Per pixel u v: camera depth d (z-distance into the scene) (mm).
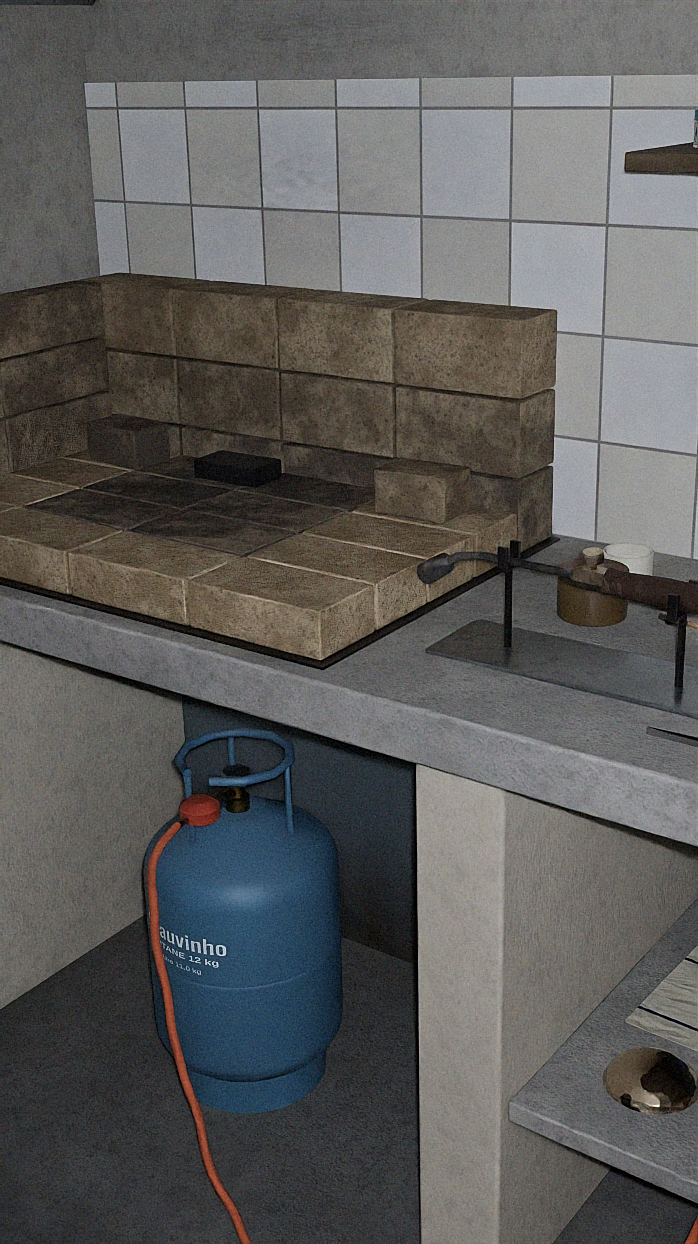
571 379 2098
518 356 1997
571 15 1948
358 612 1792
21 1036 2492
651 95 1904
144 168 2447
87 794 2634
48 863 2587
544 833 1749
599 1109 1795
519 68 2014
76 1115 2302
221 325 2292
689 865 2182
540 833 1740
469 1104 1824
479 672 1717
